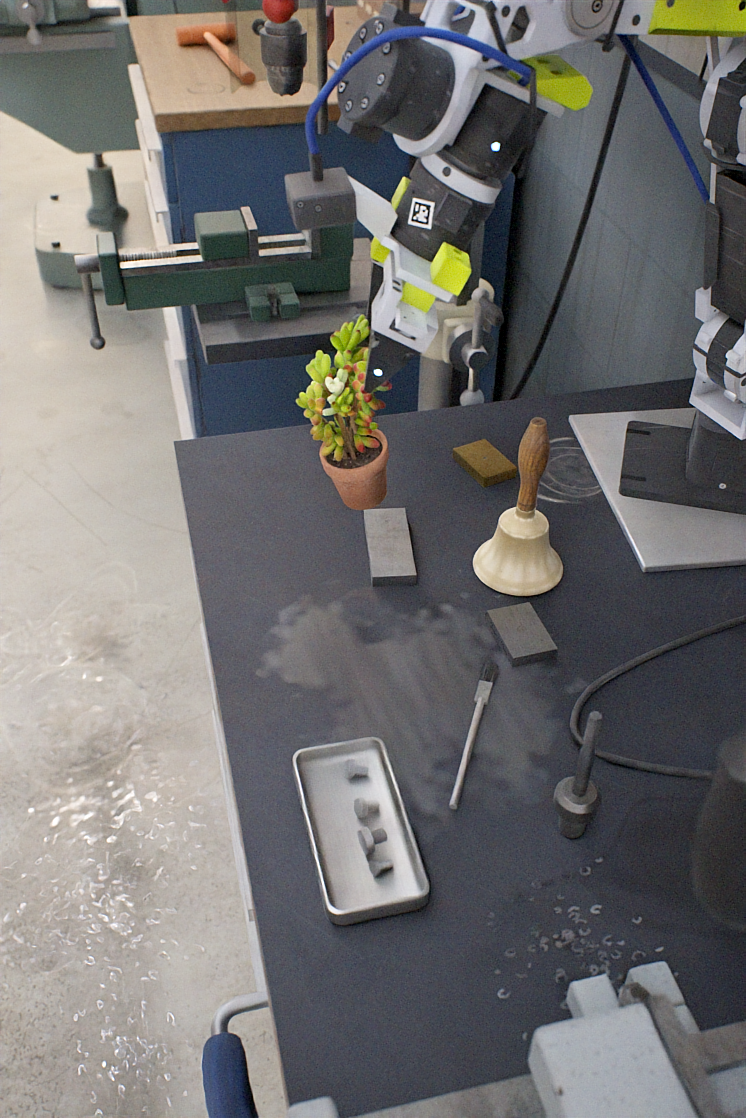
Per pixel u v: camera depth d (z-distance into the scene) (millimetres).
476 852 732
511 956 673
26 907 1696
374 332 703
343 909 694
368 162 1773
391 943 679
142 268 1354
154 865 1757
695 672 867
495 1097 546
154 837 1799
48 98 3072
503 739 810
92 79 3067
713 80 800
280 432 1136
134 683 2073
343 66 638
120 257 1364
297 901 702
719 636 900
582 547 990
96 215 3456
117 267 1341
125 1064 1507
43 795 1865
